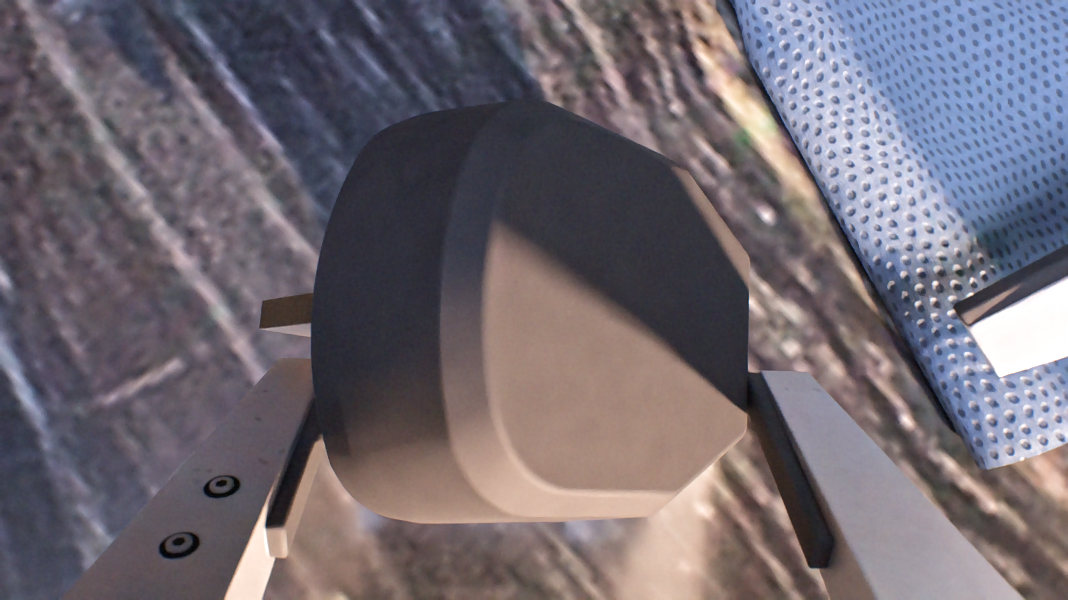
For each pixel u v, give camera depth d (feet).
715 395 0.356
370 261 0.300
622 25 0.476
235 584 0.257
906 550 0.276
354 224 0.313
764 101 0.475
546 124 0.297
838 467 0.316
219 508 0.284
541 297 0.288
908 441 0.449
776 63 0.464
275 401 0.345
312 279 0.438
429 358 0.275
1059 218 0.466
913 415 0.452
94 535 0.410
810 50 0.454
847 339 0.456
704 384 0.351
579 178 0.307
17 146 0.438
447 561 0.421
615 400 0.311
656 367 0.329
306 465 0.316
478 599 0.419
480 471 0.276
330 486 0.422
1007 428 0.424
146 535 0.271
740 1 0.473
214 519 0.279
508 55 0.468
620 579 0.426
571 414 0.294
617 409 0.311
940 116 0.461
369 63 0.460
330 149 0.451
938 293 0.434
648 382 0.325
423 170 0.300
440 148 0.300
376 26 0.464
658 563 0.429
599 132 0.317
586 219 0.307
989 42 0.483
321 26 0.462
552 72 0.468
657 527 0.431
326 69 0.458
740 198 0.464
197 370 0.426
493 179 0.282
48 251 0.430
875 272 0.453
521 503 0.286
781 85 0.464
